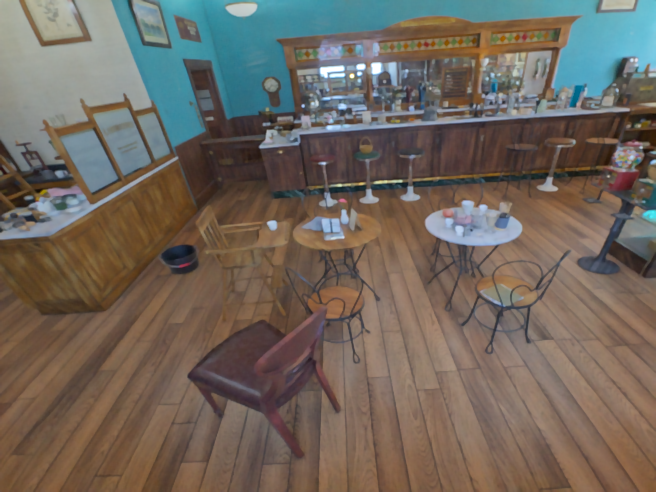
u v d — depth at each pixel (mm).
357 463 1604
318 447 1687
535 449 1597
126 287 3134
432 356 2156
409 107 6683
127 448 1750
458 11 5887
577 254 3085
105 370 2248
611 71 6488
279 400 1489
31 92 3875
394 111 6684
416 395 1911
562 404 1791
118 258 3078
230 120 6610
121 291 3061
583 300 2518
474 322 2402
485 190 4708
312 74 6305
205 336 2479
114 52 3654
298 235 2358
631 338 2156
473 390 1911
